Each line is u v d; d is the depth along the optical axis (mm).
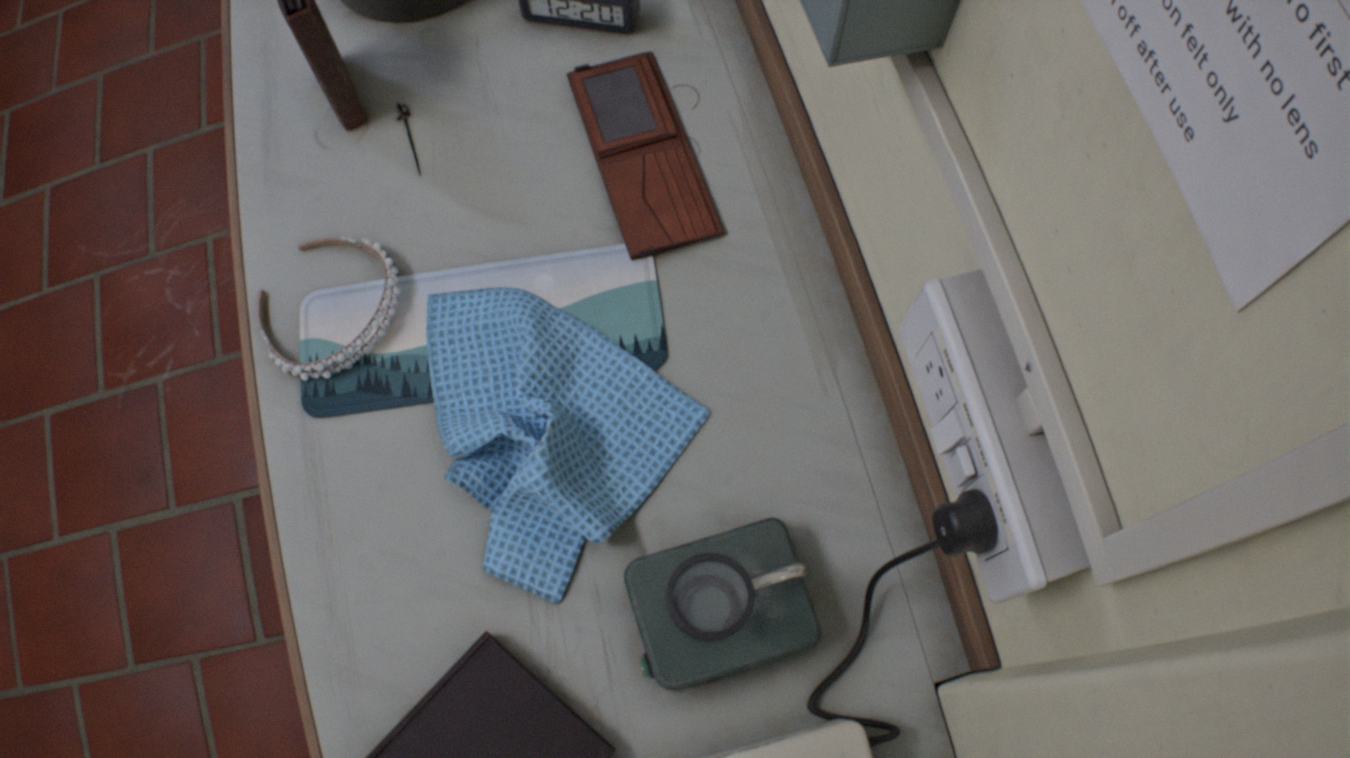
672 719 783
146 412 1696
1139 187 408
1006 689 617
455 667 772
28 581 1589
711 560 696
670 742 777
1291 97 290
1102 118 422
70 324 1752
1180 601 453
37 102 1929
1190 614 445
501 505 813
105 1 2018
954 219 635
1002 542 569
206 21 1984
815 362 880
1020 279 546
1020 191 529
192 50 1959
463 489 814
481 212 927
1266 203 320
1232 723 343
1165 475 446
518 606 811
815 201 916
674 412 862
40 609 1573
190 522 1632
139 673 1543
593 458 843
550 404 816
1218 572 413
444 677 770
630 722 782
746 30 995
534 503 817
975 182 565
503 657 773
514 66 980
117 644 1558
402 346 881
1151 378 440
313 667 792
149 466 1663
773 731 779
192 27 1980
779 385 873
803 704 786
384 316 881
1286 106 294
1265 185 318
